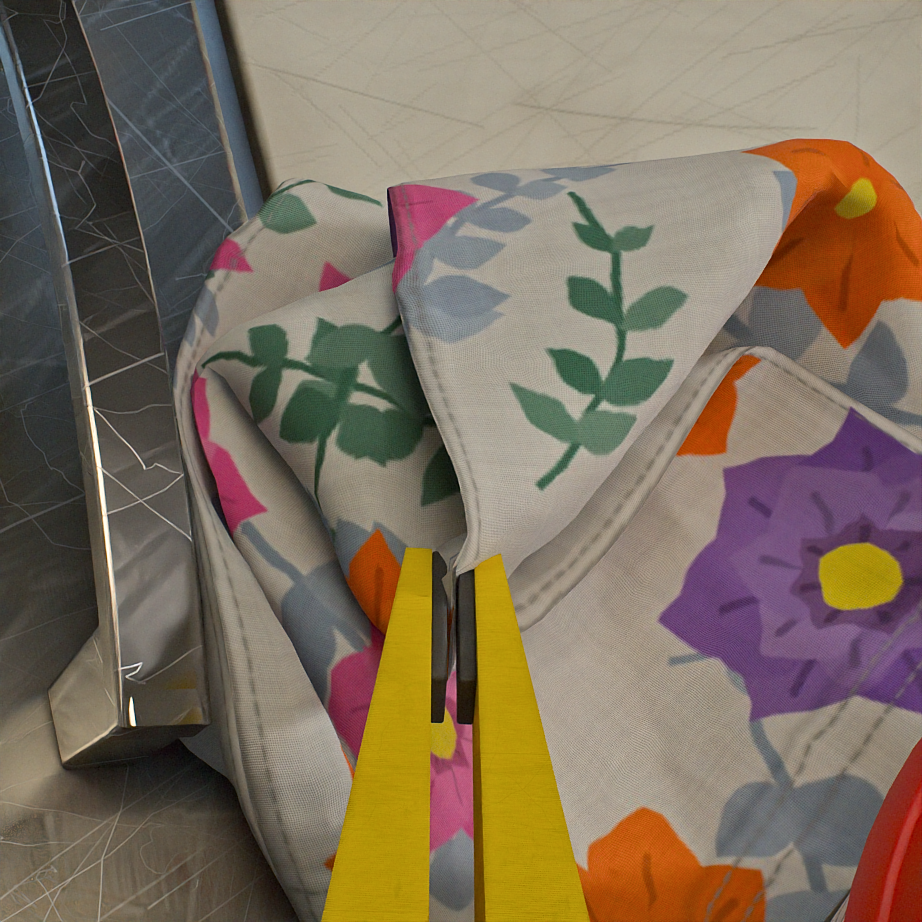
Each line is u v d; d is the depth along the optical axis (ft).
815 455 1.121
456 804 0.978
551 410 0.977
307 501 1.029
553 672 1.072
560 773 1.045
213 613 0.950
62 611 1.012
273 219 1.131
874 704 1.055
